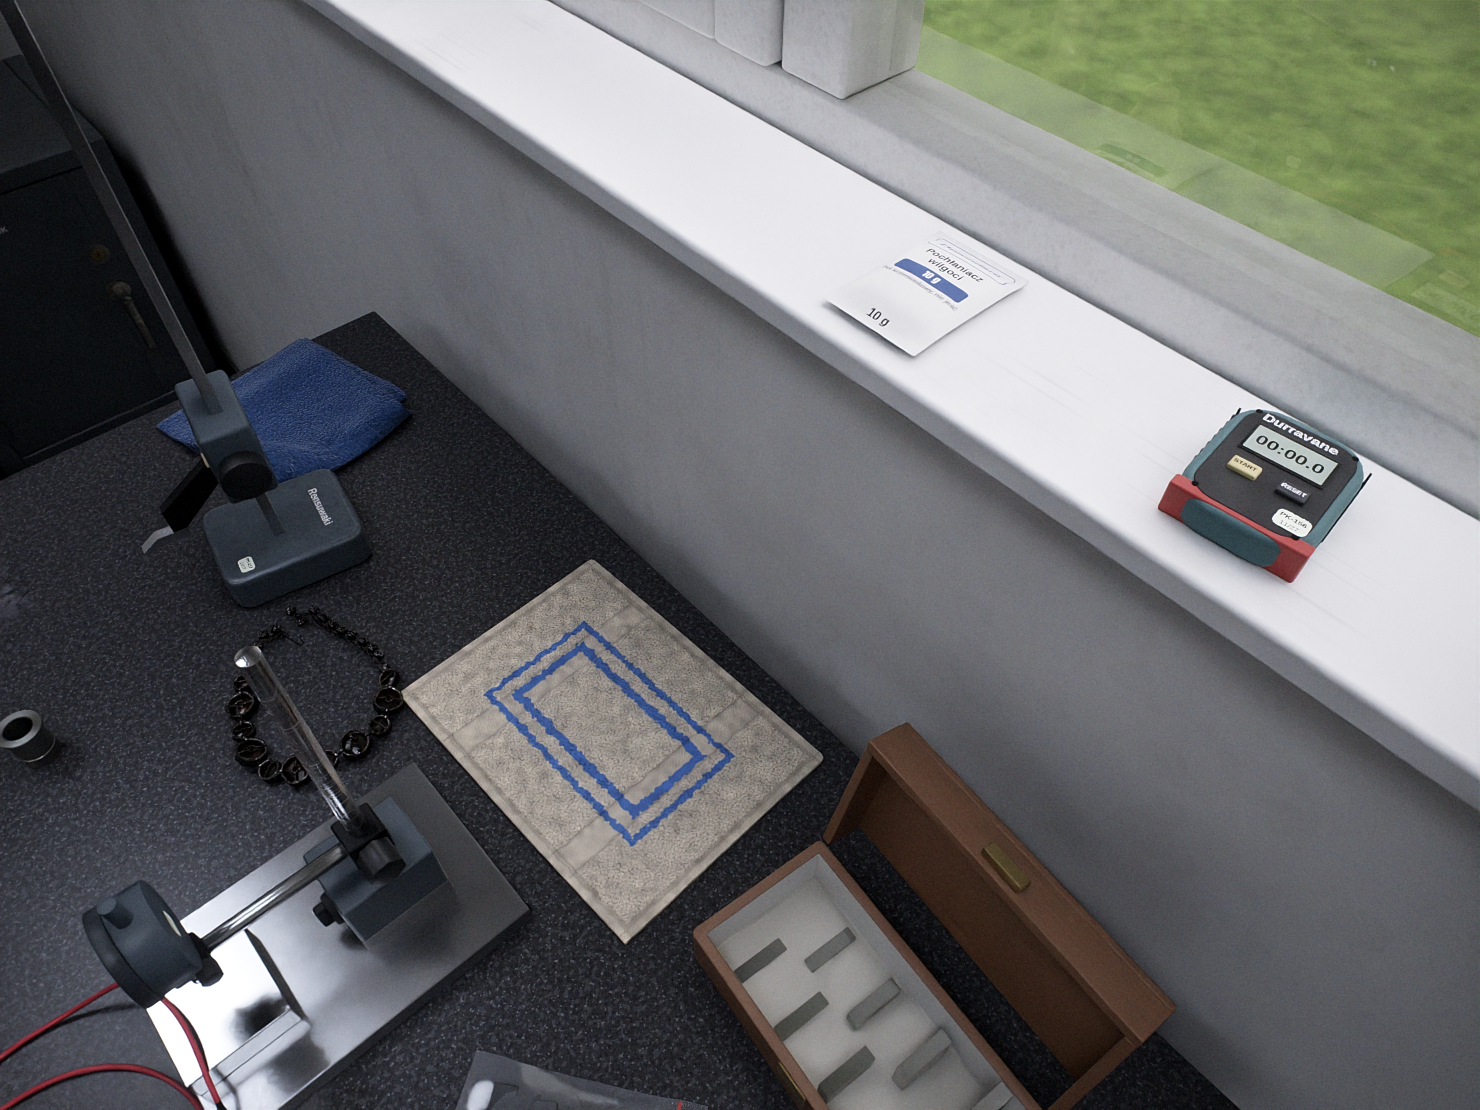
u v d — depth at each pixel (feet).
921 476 1.895
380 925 2.040
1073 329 1.771
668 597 2.706
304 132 3.463
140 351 6.438
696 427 2.456
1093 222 1.777
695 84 2.313
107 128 6.021
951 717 2.266
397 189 3.101
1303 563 1.386
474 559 2.779
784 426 2.159
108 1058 1.978
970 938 1.994
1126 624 1.688
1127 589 1.644
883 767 1.920
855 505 2.112
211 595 2.689
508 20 2.507
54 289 5.889
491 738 2.418
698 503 2.666
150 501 2.896
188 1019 1.914
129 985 1.616
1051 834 2.207
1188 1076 1.985
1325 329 1.597
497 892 2.143
